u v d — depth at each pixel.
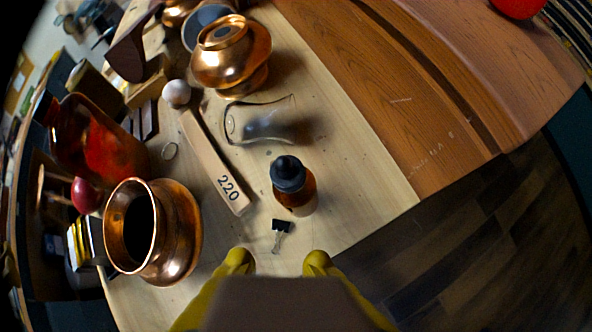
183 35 0.225
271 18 0.332
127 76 0.190
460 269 1.123
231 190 0.227
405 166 0.255
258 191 0.246
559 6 0.655
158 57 0.241
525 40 0.105
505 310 1.077
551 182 1.379
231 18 0.206
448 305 1.062
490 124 0.092
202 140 0.238
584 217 1.335
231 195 0.226
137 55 0.181
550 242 1.237
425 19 0.089
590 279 1.200
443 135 0.170
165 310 0.190
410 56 0.151
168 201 0.165
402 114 0.206
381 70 0.194
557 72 0.102
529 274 1.155
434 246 1.143
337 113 0.284
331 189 0.257
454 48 0.086
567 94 0.096
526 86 0.086
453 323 1.036
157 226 0.134
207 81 0.213
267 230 0.236
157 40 0.303
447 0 0.101
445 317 1.042
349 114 0.286
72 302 0.358
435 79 0.143
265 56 0.234
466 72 0.087
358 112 0.288
